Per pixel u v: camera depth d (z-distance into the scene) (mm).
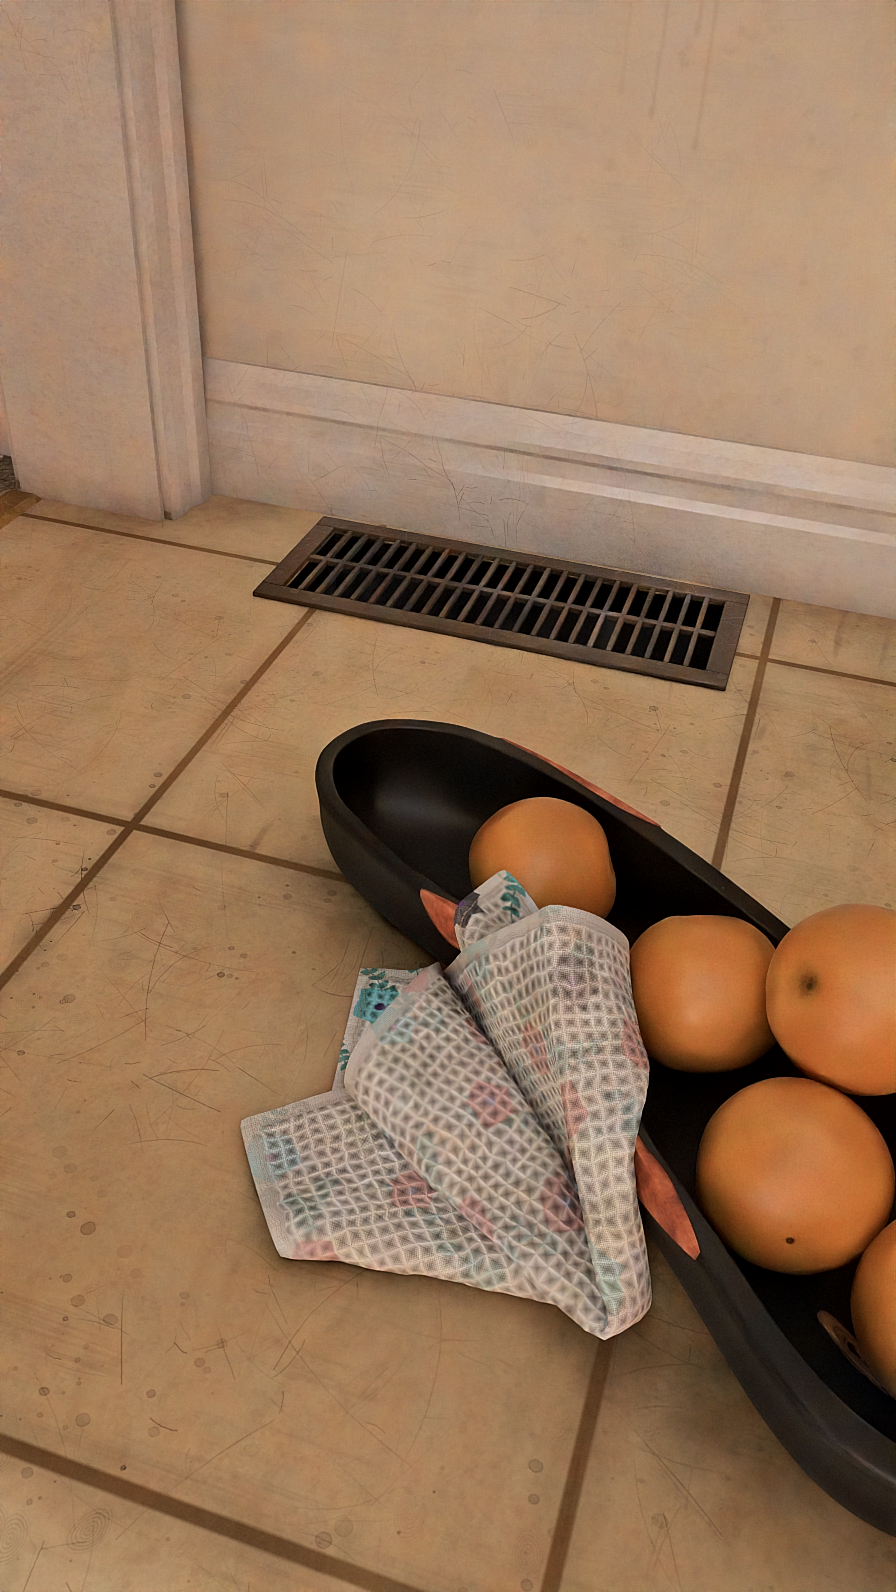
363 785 660
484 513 951
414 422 928
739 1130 446
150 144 823
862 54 725
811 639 873
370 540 964
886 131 744
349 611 867
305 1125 522
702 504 898
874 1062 444
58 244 863
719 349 844
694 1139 517
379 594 889
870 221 773
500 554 944
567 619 952
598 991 474
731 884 565
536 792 636
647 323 848
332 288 900
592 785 619
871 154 753
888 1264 414
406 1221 478
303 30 808
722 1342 422
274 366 949
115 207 836
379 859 571
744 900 557
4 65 803
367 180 850
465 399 915
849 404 839
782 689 820
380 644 841
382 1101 509
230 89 843
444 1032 531
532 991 487
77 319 892
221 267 916
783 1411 393
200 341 955
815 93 743
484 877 568
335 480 973
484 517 953
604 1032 465
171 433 936
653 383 870
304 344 931
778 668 841
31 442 964
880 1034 441
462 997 571
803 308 813
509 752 637
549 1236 466
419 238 862
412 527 976
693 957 504
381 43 799
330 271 894
